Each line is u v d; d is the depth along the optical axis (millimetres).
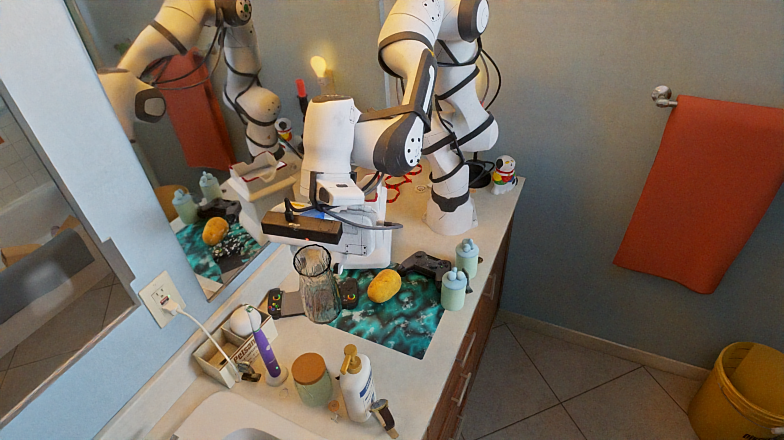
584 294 1767
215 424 864
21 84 547
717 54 1081
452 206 1263
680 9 1061
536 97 1369
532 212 1640
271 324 1017
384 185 1573
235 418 873
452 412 1331
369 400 839
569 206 1553
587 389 1769
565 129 1389
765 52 1031
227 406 895
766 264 1348
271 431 848
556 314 1908
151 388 848
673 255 1373
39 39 554
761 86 1077
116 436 790
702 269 1331
